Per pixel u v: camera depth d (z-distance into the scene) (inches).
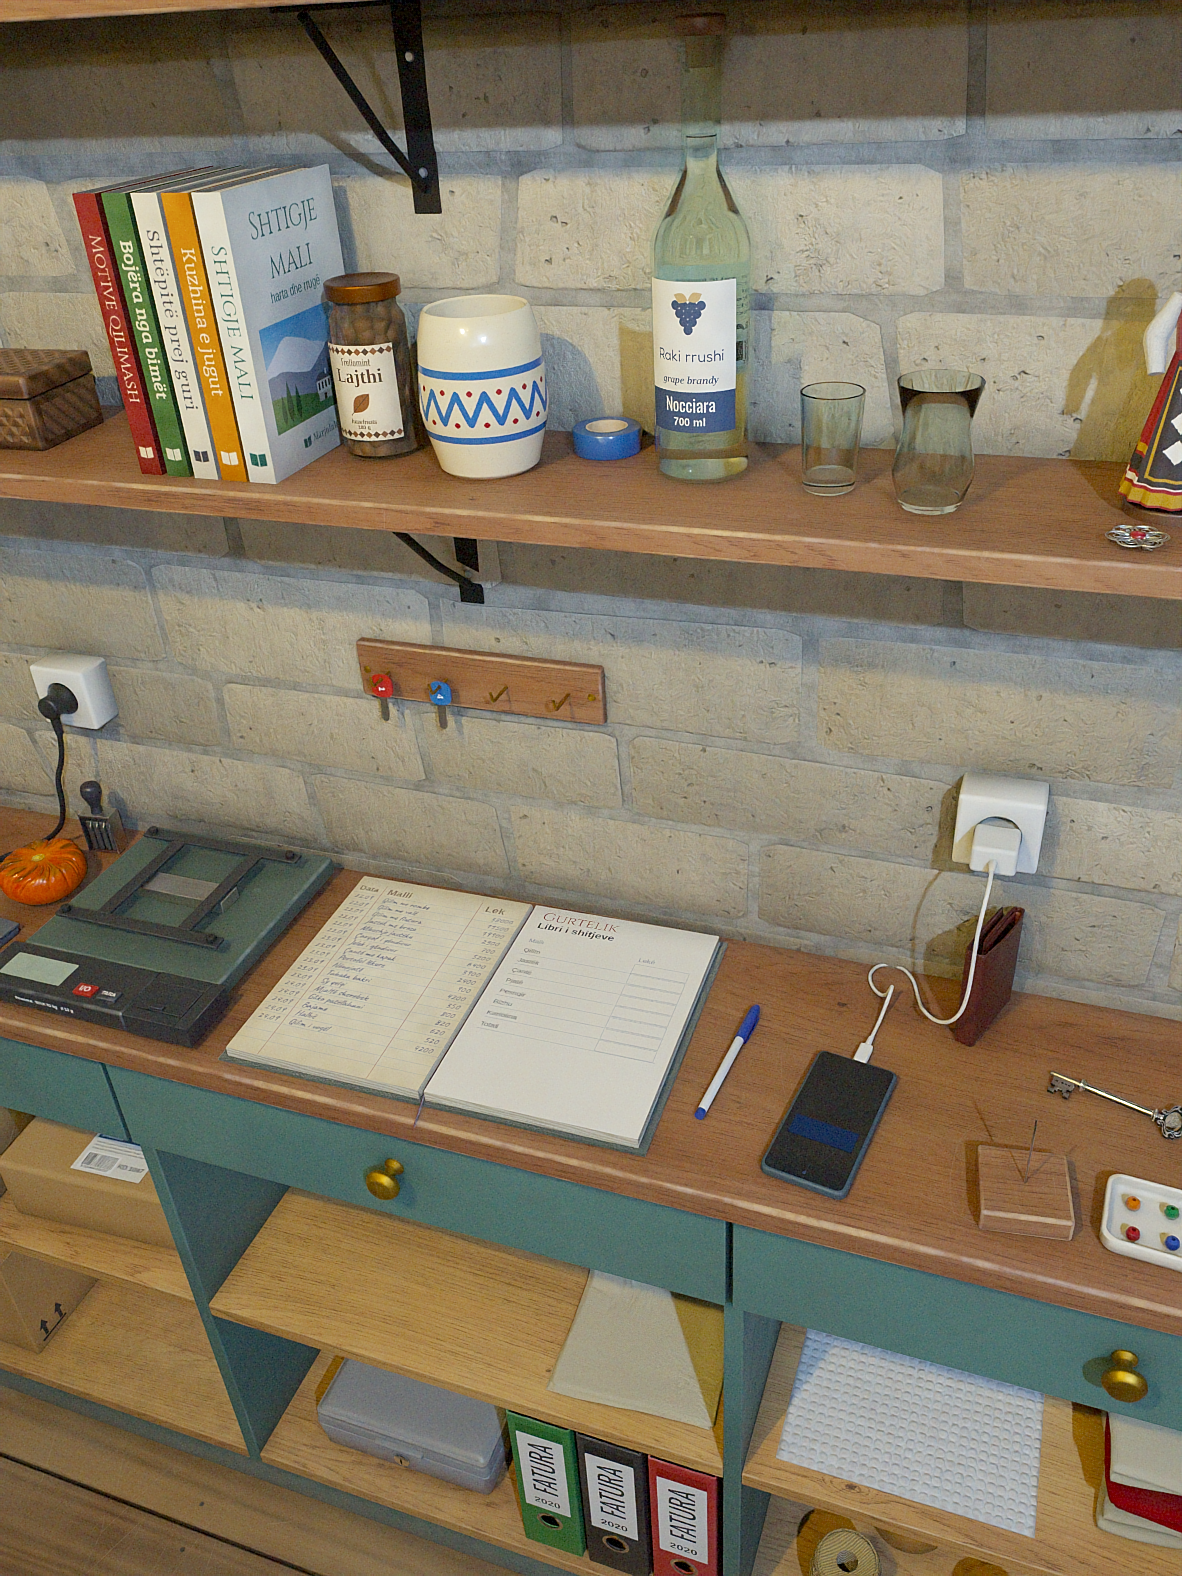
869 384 38.43
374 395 39.62
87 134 42.94
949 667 42.35
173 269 36.86
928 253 36.01
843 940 49.95
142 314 37.96
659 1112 43.93
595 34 35.97
